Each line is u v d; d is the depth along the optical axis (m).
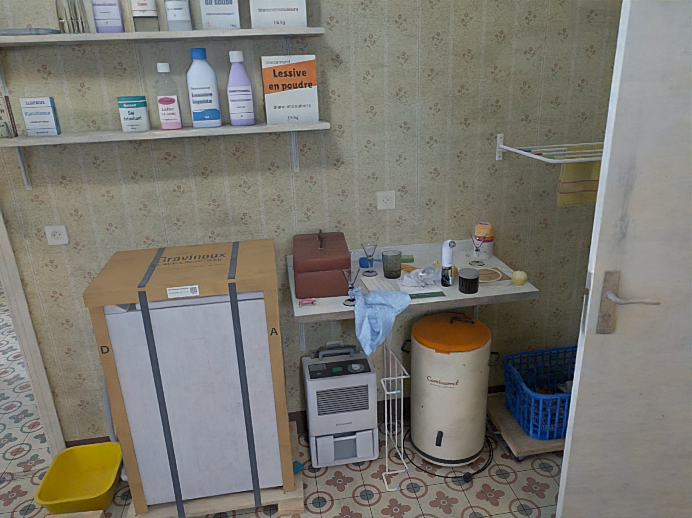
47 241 2.060
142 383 1.827
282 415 1.957
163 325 1.768
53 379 2.258
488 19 2.045
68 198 2.019
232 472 2.015
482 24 2.048
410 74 2.068
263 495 2.069
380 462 2.348
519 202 2.330
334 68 2.015
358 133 2.113
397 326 2.443
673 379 1.554
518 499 2.120
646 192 1.362
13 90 1.866
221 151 2.051
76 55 1.861
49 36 1.657
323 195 2.176
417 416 2.275
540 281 2.485
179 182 2.065
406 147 2.164
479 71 2.107
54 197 2.010
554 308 2.550
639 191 1.361
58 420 2.320
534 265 2.451
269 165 2.099
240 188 2.112
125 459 1.913
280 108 1.892
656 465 1.664
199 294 1.738
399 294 1.864
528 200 2.334
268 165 2.099
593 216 2.413
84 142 1.961
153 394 1.848
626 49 1.244
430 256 2.301
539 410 2.386
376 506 2.113
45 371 2.236
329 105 2.058
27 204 2.003
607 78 2.203
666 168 1.339
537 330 2.577
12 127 1.814
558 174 2.314
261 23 1.793
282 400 1.935
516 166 2.270
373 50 2.016
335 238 2.086
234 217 2.147
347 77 2.034
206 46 1.918
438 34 2.034
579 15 2.096
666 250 1.416
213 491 2.030
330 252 1.928
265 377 1.898
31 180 1.976
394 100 2.092
